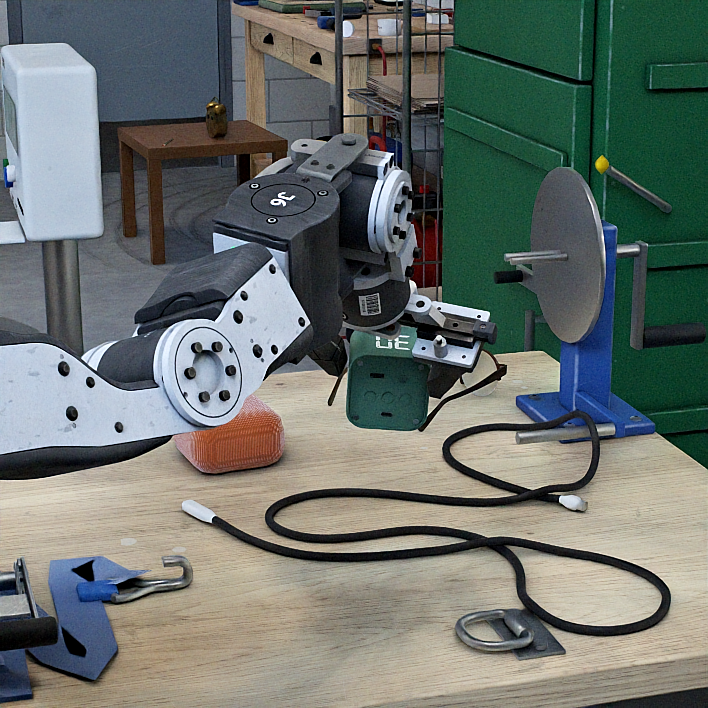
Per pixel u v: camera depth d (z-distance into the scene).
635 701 1.141
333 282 0.945
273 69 7.889
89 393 0.775
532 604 1.156
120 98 7.713
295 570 1.238
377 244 0.988
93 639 1.119
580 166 3.264
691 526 1.317
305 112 7.996
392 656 1.100
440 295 4.740
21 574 1.165
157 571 1.237
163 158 5.844
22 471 0.765
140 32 7.650
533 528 1.315
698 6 3.166
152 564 1.249
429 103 4.141
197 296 0.863
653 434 1.534
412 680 1.067
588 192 1.456
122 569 1.233
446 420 1.577
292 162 0.996
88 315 5.280
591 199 1.451
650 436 1.529
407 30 3.997
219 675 1.074
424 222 4.867
